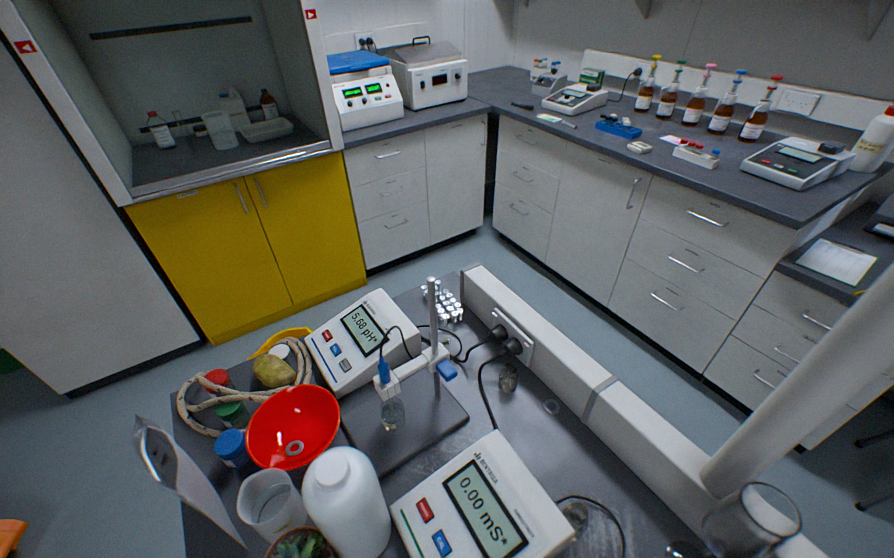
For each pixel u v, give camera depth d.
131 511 1.458
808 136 1.575
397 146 1.982
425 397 0.737
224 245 1.777
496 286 0.839
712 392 1.728
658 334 1.785
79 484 1.544
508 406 0.730
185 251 1.701
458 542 0.526
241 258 1.854
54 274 1.504
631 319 1.889
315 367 0.820
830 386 0.348
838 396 0.350
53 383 1.725
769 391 1.449
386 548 0.565
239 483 0.644
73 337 1.664
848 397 0.349
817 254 1.256
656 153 1.554
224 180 1.627
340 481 0.430
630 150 1.587
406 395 0.742
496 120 3.037
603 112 1.952
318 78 1.552
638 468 0.613
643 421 0.590
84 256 1.524
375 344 0.775
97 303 1.641
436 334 0.617
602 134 1.732
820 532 1.310
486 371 0.793
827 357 0.343
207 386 0.715
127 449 1.647
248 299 1.994
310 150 1.702
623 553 0.544
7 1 1.047
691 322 1.618
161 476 0.489
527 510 0.528
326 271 2.156
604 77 2.229
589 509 0.592
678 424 1.622
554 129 1.819
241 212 1.736
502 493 0.549
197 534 0.590
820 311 1.219
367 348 0.774
